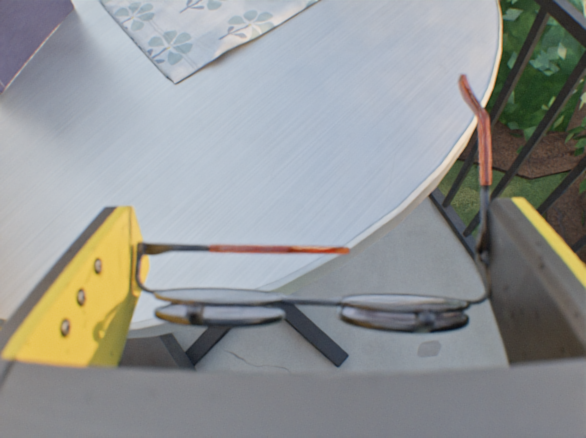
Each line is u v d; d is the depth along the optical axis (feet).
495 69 1.022
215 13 1.124
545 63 3.725
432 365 3.976
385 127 0.955
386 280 4.347
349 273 4.398
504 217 0.306
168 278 0.837
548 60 3.715
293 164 0.927
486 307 4.169
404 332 0.282
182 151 0.957
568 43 3.944
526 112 4.567
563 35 3.906
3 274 0.857
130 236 0.346
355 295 0.366
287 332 4.187
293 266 0.834
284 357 4.089
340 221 0.868
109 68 1.083
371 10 1.119
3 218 0.915
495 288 0.315
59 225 0.898
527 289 0.261
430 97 0.985
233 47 1.066
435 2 1.127
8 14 0.994
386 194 0.887
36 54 1.137
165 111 1.008
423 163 0.913
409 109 0.973
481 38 1.063
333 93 1.002
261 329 4.211
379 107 0.979
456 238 4.488
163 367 3.487
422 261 4.407
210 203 0.899
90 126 1.005
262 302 0.304
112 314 0.308
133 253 0.351
